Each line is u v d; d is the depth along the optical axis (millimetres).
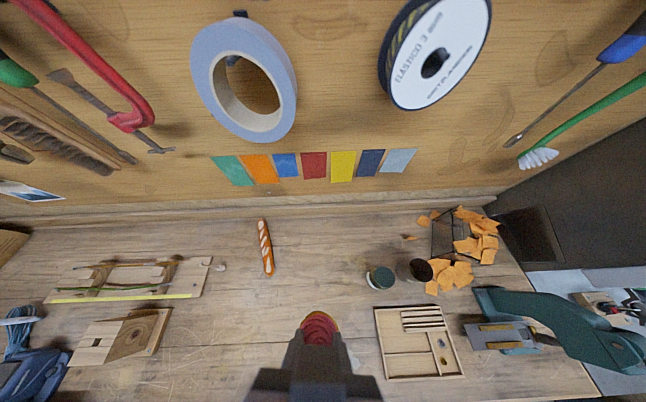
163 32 173
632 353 252
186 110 250
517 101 260
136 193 452
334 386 82
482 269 530
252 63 201
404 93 170
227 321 469
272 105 249
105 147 305
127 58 191
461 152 362
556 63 215
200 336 451
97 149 308
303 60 201
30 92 217
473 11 122
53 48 179
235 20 139
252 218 644
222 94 183
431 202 592
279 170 386
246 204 579
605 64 189
